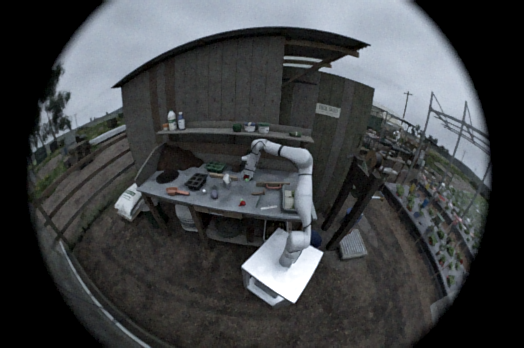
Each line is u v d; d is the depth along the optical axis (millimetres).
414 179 2970
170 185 1143
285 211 976
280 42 888
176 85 1172
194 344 483
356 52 841
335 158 1631
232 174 1374
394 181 3047
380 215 1984
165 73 1082
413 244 1157
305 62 1638
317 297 996
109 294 513
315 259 775
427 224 1220
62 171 2034
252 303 973
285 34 822
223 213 1046
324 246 1572
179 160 1413
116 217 1504
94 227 1143
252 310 906
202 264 1292
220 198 1067
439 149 46666
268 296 948
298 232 616
